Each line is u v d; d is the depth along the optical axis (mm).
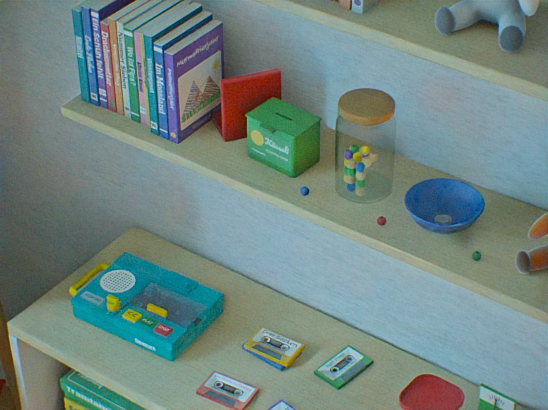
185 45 2293
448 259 2113
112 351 2590
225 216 2730
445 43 1904
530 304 2025
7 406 3585
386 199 2242
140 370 2547
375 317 2606
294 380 2522
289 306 2692
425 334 2544
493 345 2448
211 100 2417
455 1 2004
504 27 1880
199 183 2728
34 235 3202
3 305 3458
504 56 1874
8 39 2876
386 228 2179
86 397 2746
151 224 2897
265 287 2740
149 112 2382
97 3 2368
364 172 2217
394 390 2498
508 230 2172
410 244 2144
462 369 2530
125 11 2359
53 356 2614
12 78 2938
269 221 2655
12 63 2911
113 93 2439
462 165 2278
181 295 2642
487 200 2237
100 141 2859
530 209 2216
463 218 2180
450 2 2002
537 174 2190
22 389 2758
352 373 2522
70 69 2798
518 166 2205
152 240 2868
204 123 2425
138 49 2334
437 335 2525
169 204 2823
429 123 2275
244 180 2290
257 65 2457
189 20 2343
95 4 2369
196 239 2827
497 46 1896
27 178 3098
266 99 2359
